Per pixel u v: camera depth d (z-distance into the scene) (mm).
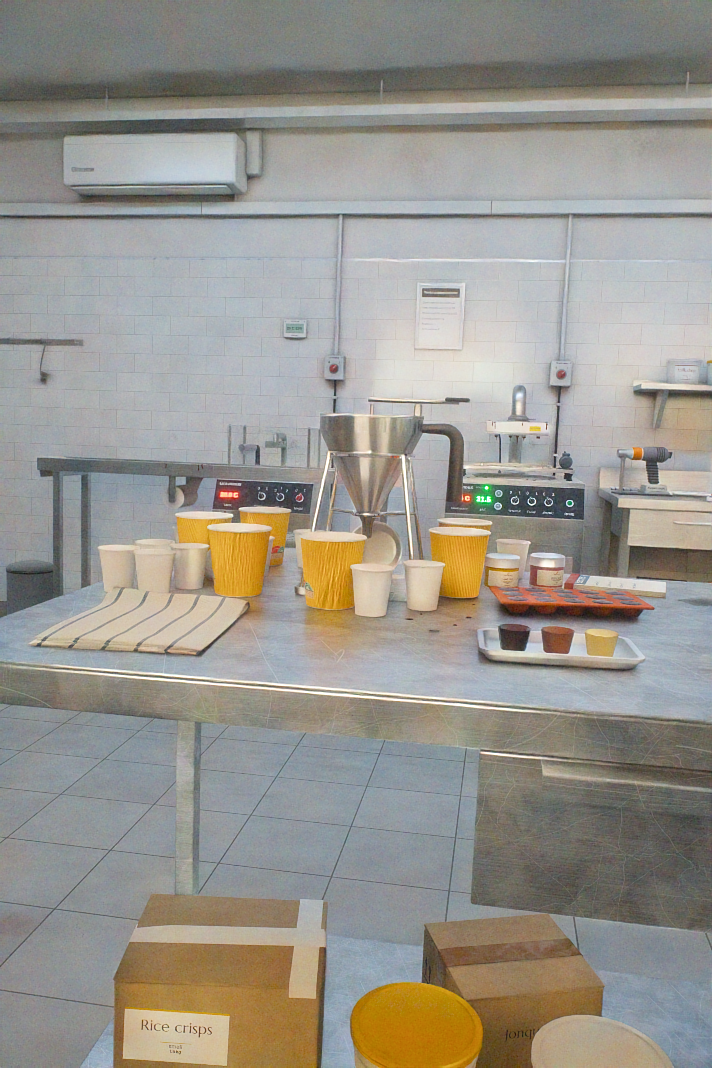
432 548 1279
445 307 4439
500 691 813
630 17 3517
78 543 4921
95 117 4420
